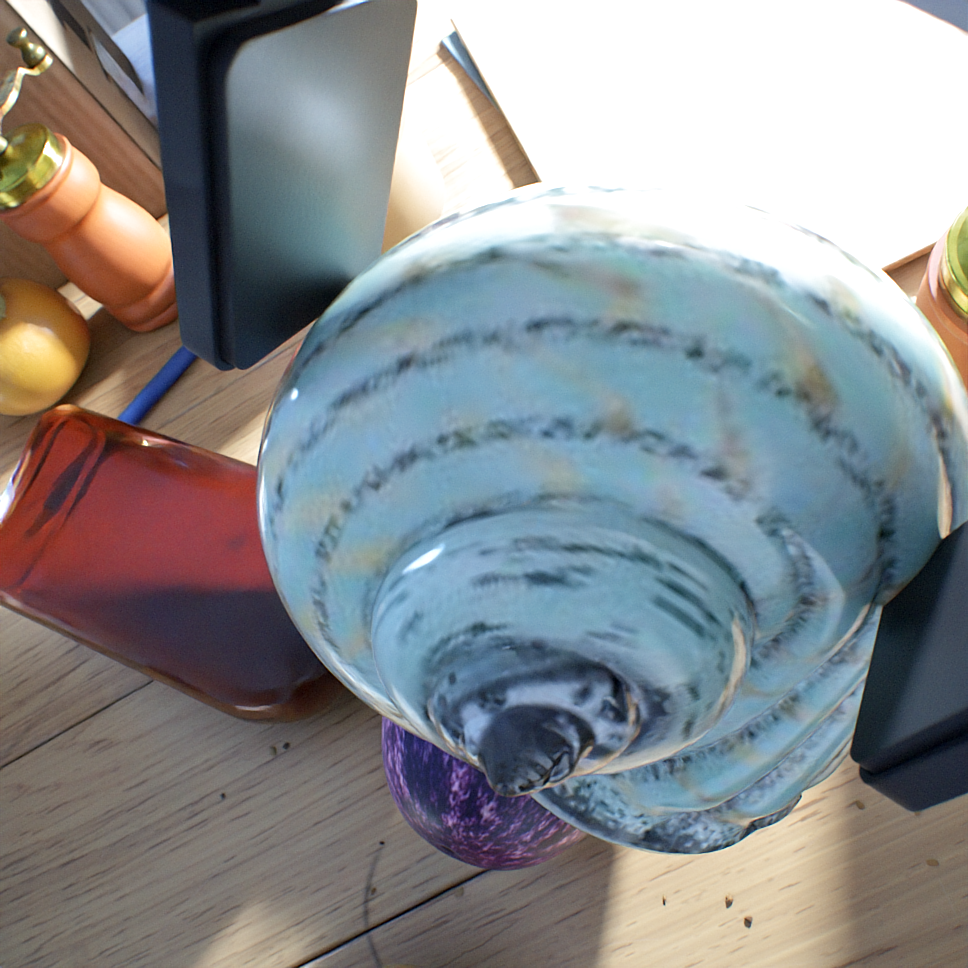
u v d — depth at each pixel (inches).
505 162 15.26
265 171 2.89
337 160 3.28
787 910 8.79
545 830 7.55
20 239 17.41
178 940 11.10
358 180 3.52
